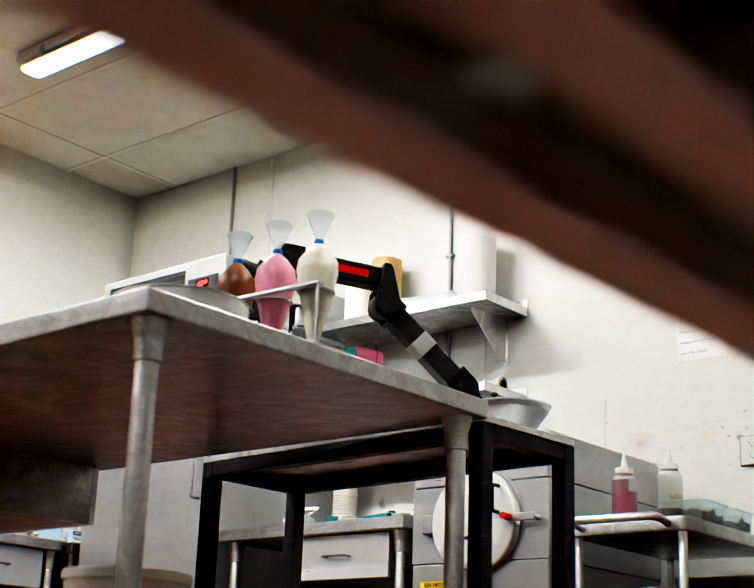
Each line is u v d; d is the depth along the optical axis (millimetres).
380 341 5675
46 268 6539
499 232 508
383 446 3109
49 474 3515
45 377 2692
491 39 366
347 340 5603
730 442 4592
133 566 2150
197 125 6134
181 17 362
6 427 3176
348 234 5995
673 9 371
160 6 356
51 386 2764
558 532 3082
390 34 419
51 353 2512
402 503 5437
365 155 444
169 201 6871
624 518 3927
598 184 503
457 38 430
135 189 6919
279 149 6367
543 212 486
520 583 4164
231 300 2497
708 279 560
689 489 4648
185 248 6700
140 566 2160
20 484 3444
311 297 2781
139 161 6570
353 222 5993
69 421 3085
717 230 575
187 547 5075
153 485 5282
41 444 3359
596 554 4327
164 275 5554
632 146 503
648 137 422
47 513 3492
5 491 3407
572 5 348
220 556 5077
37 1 357
